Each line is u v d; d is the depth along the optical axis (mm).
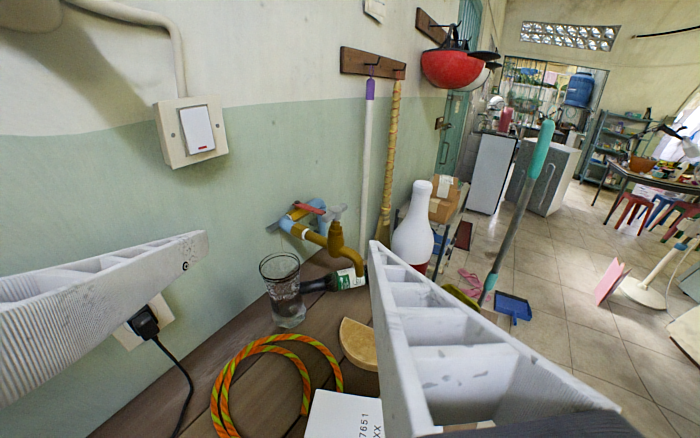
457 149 2407
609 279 1467
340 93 568
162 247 72
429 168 1567
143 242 283
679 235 2402
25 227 176
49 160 177
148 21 200
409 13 732
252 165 417
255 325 456
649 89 3118
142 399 294
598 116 3677
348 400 132
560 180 2462
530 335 1333
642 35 2904
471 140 2854
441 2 948
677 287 1655
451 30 796
